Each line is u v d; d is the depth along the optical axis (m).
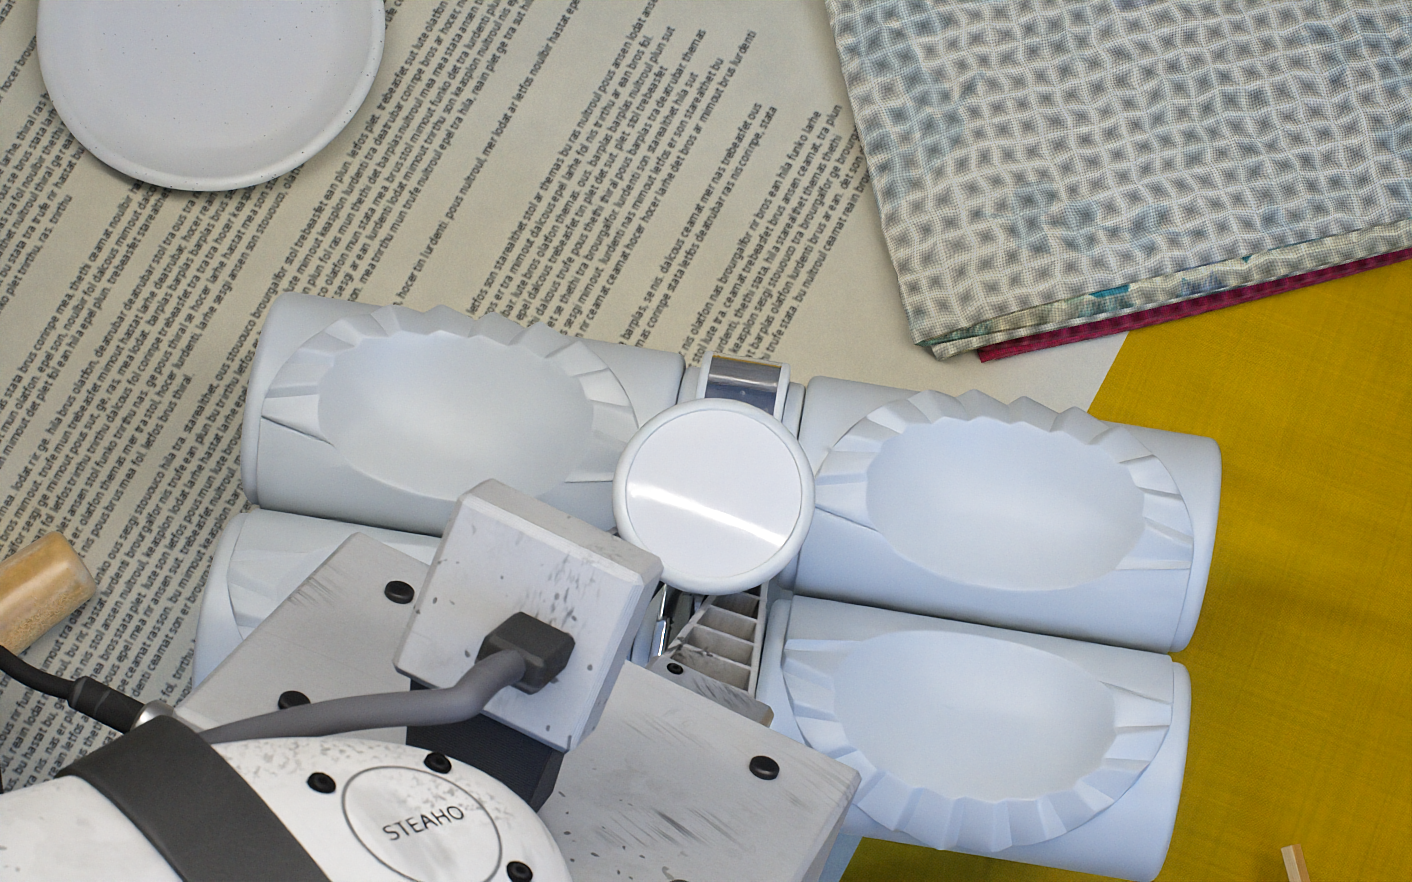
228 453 0.906
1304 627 0.896
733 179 0.928
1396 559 0.902
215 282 0.918
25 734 0.885
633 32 0.939
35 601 0.873
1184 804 0.884
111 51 0.927
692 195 0.926
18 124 0.930
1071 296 0.898
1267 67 0.915
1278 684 0.892
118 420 0.908
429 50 0.937
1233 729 0.889
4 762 0.883
